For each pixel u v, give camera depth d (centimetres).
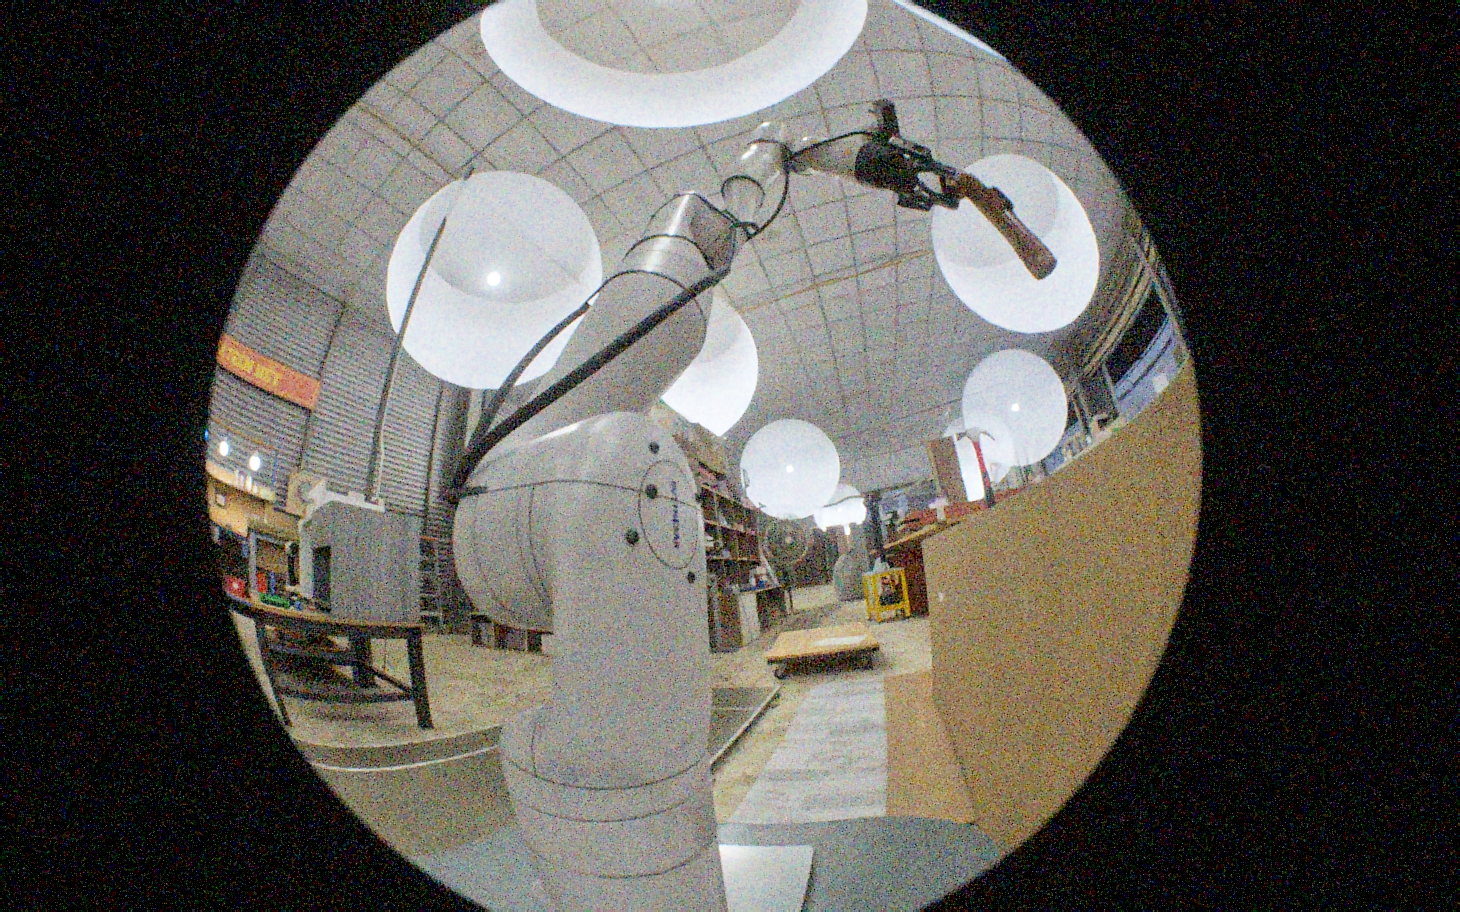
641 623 12.5
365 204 257.0
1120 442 17.2
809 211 389.6
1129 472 16.2
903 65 195.9
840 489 1705.2
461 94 191.5
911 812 50.9
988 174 301.6
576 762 9.9
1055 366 755.2
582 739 10.1
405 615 118.9
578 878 8.6
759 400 857.5
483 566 13.9
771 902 15.1
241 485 200.5
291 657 96.5
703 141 299.9
